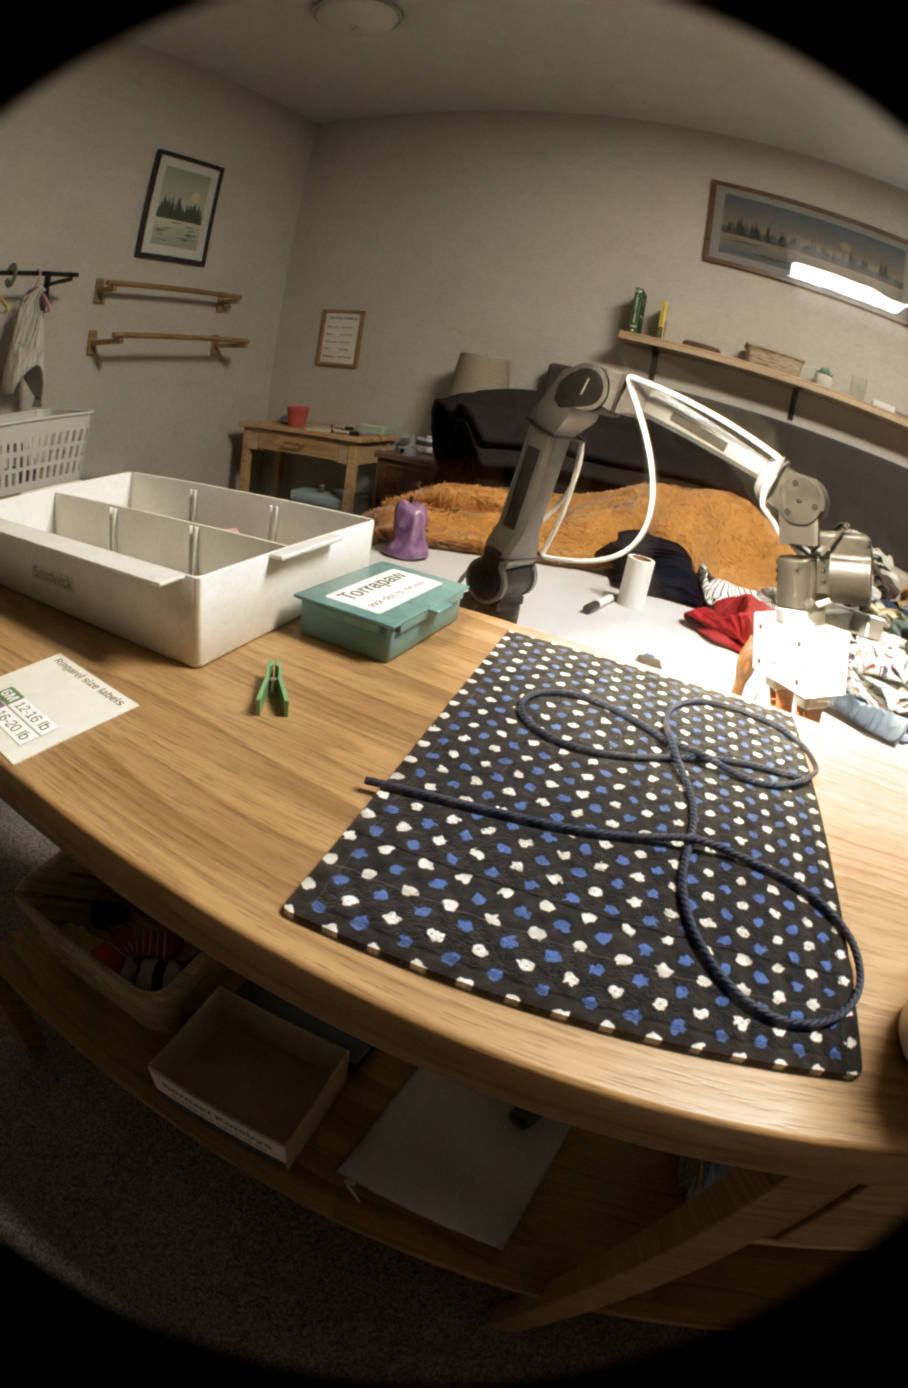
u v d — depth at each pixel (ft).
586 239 7.412
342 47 5.110
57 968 2.202
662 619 4.064
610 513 5.070
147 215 6.217
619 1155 1.867
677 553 4.557
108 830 0.903
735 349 7.220
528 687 1.575
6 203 4.340
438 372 9.042
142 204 6.096
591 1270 1.114
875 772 1.463
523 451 2.525
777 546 5.167
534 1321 1.347
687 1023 0.722
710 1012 0.739
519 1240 1.522
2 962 2.116
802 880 1.015
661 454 6.367
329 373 9.734
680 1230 0.843
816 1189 0.616
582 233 7.395
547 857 1.015
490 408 5.944
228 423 9.663
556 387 2.299
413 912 0.866
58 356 6.184
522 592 2.894
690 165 6.322
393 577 1.875
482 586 2.768
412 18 4.313
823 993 0.764
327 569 1.837
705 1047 0.684
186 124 5.852
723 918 0.916
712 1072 0.659
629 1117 0.634
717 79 4.415
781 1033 0.700
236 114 6.457
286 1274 1.727
